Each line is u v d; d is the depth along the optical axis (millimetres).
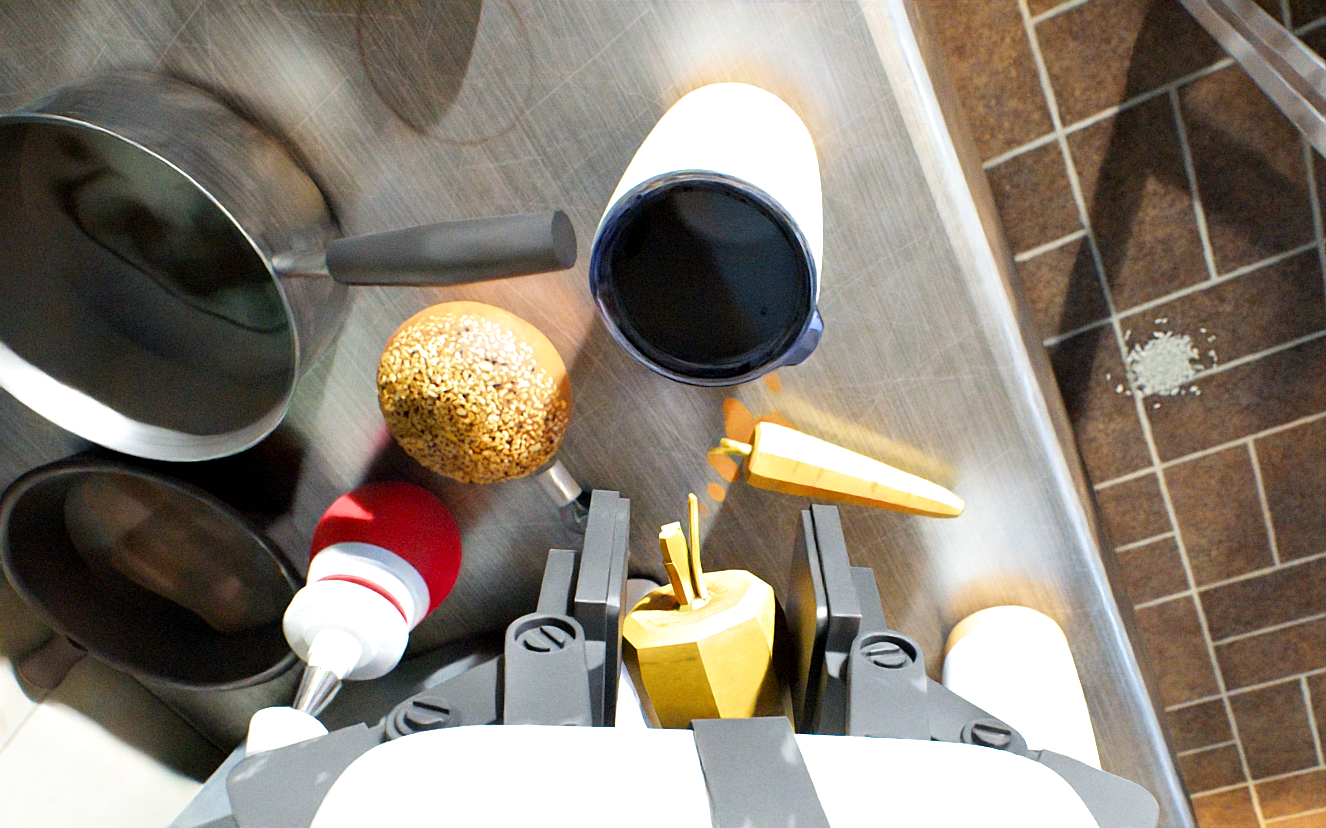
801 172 401
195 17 445
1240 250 1401
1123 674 669
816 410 554
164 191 489
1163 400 1551
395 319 532
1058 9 1228
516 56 449
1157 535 1710
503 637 656
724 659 197
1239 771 2069
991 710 565
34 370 491
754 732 143
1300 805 2127
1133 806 163
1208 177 1342
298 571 595
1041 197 1369
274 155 466
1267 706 1950
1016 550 608
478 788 128
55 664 633
